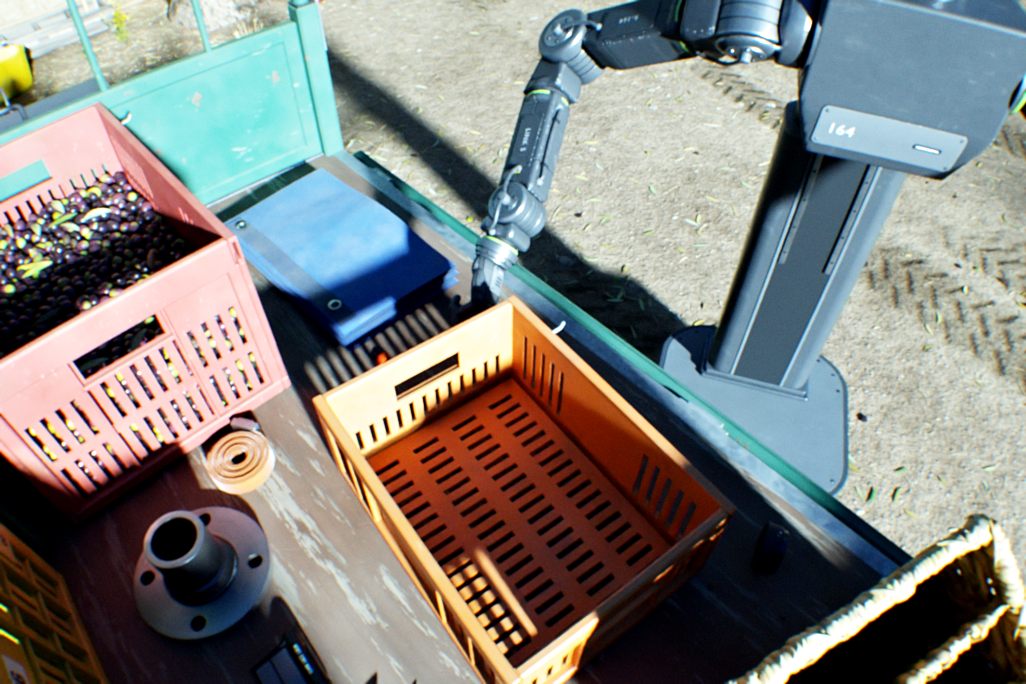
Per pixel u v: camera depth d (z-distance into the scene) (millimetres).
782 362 1416
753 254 1251
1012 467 1621
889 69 761
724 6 806
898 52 743
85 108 1014
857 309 2017
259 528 829
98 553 813
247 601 764
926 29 713
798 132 1045
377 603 785
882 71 766
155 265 922
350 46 3254
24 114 1260
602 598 777
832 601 786
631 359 1079
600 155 2574
